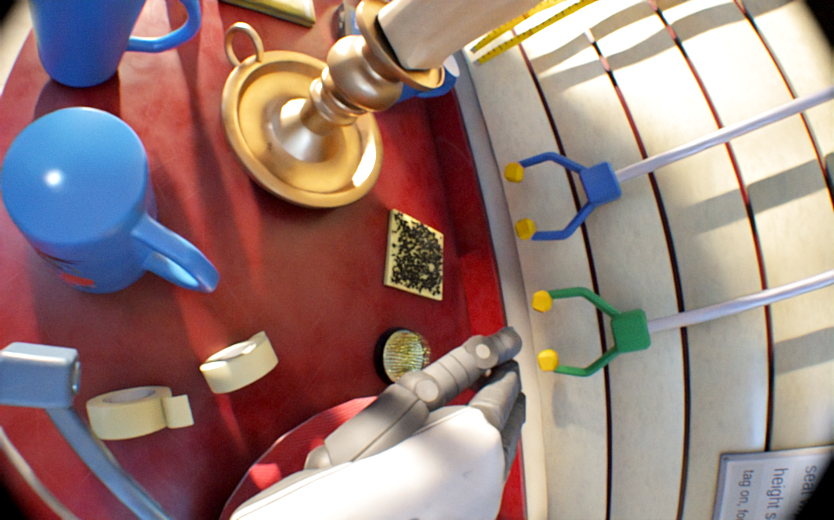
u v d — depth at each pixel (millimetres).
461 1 140
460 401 409
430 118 510
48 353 56
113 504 112
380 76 205
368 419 135
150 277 177
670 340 266
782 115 152
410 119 467
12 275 103
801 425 148
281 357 243
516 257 427
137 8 118
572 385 345
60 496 89
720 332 227
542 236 341
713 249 236
